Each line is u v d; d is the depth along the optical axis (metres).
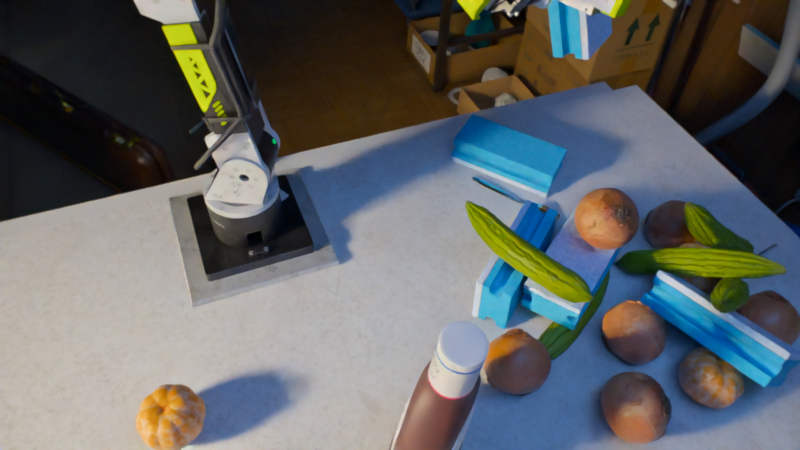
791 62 1.293
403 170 0.927
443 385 0.483
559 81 2.006
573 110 1.047
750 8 1.639
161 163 1.600
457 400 0.500
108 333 0.718
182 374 0.689
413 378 0.700
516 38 2.316
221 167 0.688
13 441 0.630
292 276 0.778
